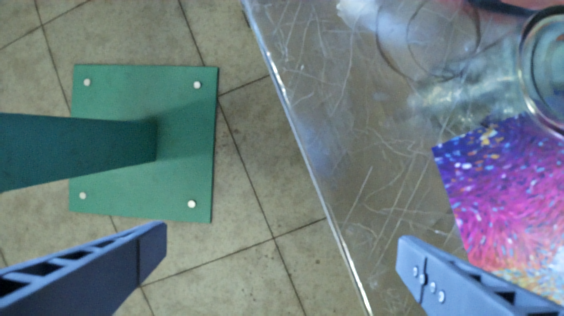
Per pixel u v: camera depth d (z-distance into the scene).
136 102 1.089
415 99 0.287
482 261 0.291
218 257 1.114
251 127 1.094
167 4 1.085
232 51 1.086
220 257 1.114
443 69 0.286
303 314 1.113
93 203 1.107
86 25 1.096
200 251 1.115
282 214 1.102
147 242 0.120
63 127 0.616
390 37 0.286
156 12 1.088
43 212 1.127
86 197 1.107
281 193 1.099
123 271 0.104
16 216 1.131
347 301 1.107
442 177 0.289
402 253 0.133
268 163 1.097
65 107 1.109
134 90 1.087
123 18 1.091
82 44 1.099
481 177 0.288
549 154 0.285
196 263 1.117
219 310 1.121
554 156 0.285
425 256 0.111
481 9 0.282
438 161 0.288
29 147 0.527
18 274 0.071
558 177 0.285
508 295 0.078
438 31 0.284
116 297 0.099
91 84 1.091
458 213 0.290
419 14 0.284
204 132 1.086
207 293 1.120
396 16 0.285
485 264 0.291
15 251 1.137
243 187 1.102
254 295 1.115
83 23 1.096
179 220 1.100
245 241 1.109
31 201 1.127
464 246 0.291
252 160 1.098
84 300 0.082
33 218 1.129
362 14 0.286
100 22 1.094
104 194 1.104
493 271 0.291
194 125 1.086
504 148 0.286
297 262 1.107
